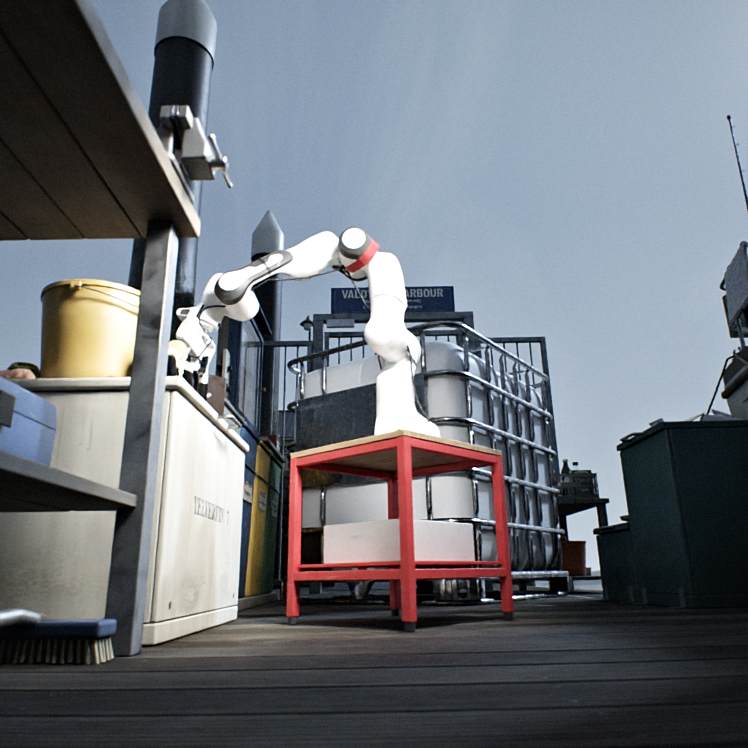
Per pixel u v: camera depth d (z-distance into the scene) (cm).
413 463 189.6
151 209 124.3
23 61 88.3
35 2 79.1
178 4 454.4
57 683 76.9
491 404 294.7
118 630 103.5
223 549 172.6
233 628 157.3
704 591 195.5
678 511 203.5
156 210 124.6
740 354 349.7
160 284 123.4
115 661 97.2
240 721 55.1
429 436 158.1
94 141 104.7
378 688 70.5
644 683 69.7
